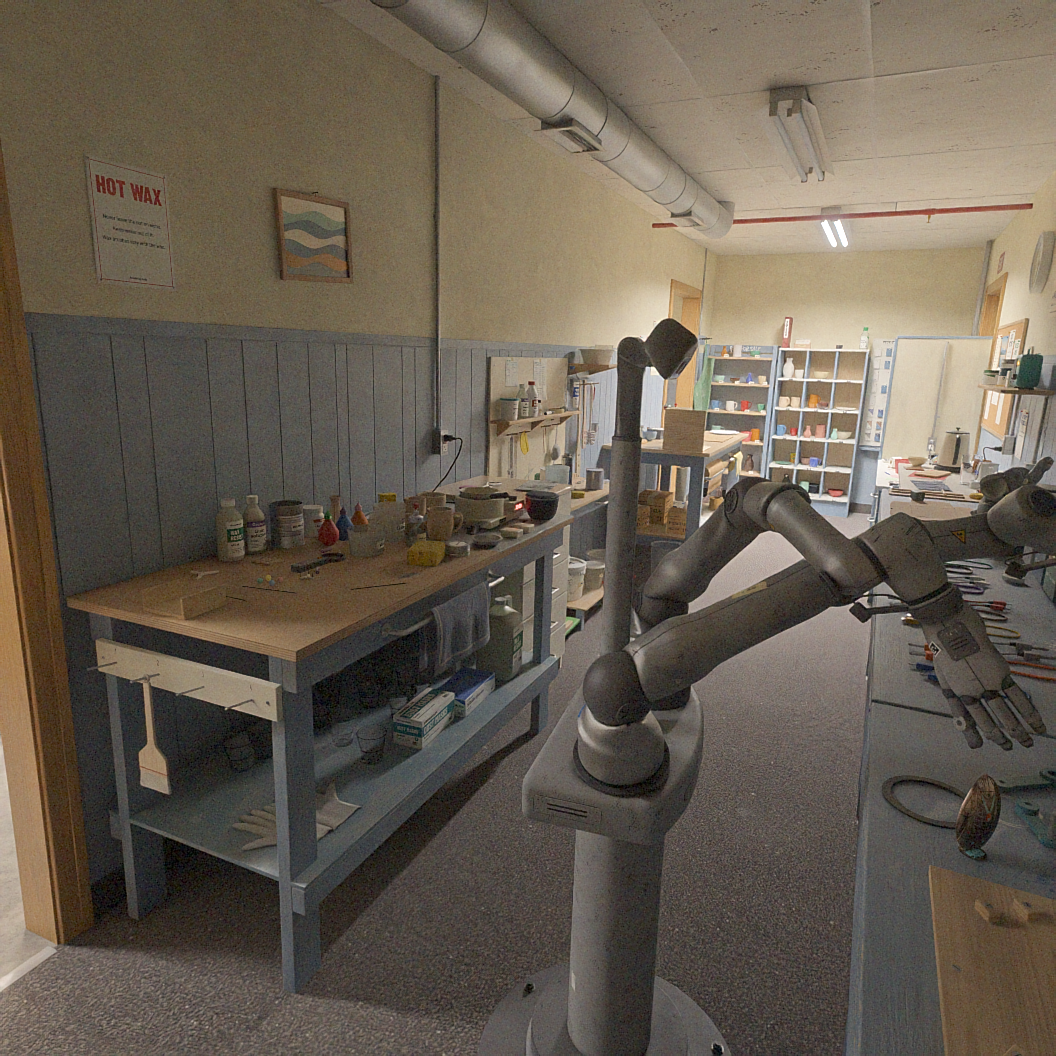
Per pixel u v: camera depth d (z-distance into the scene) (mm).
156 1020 1696
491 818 2439
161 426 1979
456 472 3399
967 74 2750
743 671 3643
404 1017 1715
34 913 1915
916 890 856
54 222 1677
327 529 2302
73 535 1798
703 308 7400
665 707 1450
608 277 4878
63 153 1678
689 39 2492
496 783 2636
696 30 2423
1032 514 1103
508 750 2855
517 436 3894
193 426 2070
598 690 1111
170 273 1948
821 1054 1661
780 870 2239
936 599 943
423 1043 1653
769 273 7487
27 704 1754
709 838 2374
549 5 2279
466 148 3155
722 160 3982
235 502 2238
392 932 1958
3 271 1579
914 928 800
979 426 5494
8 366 1609
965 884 852
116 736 1869
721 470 5422
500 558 2320
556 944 1933
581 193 4312
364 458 2774
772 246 6943
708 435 5908
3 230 1567
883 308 7129
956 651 936
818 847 2350
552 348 4204
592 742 1156
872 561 958
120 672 1785
